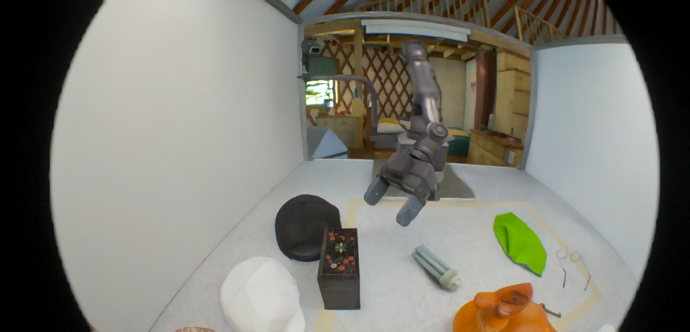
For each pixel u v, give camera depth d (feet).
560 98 1.680
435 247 1.453
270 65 2.111
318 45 1.878
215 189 1.435
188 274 0.980
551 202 1.805
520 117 4.954
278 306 0.775
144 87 0.565
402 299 1.025
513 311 0.455
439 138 1.106
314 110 10.397
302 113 3.303
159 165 0.814
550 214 1.559
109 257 0.304
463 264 1.227
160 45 0.562
